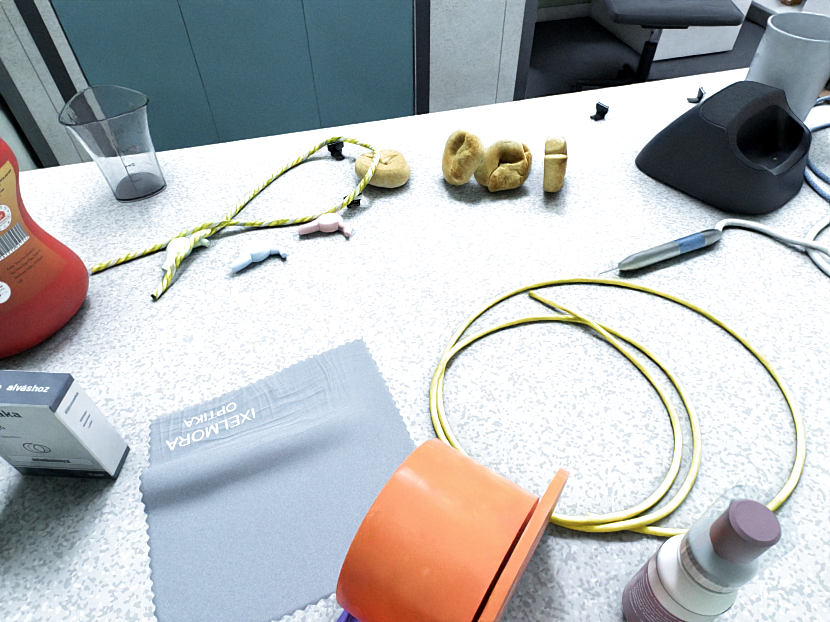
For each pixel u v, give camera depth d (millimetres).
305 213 471
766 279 412
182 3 1341
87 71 1391
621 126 568
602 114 578
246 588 267
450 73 1654
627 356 361
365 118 1686
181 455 314
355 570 192
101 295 405
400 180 486
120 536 285
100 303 400
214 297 403
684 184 482
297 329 381
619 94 616
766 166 480
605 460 312
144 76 1434
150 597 265
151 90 1463
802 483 302
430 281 413
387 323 385
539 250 436
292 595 265
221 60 1457
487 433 325
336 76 1570
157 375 355
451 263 427
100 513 293
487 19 1568
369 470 309
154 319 389
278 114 1603
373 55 1556
